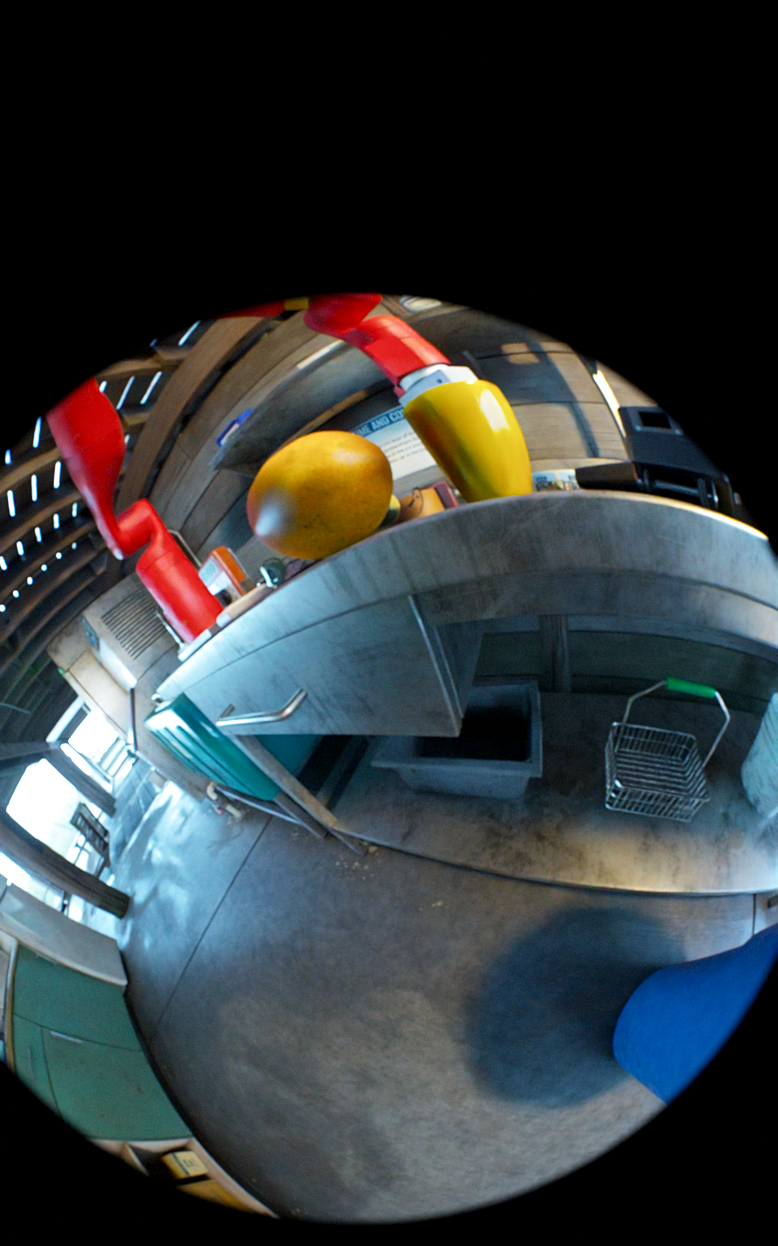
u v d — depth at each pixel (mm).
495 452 78
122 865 2045
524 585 107
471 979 518
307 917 883
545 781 559
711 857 172
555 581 95
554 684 782
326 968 714
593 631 559
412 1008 524
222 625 342
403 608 148
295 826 1237
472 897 683
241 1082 413
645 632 425
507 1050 316
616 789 432
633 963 279
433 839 622
